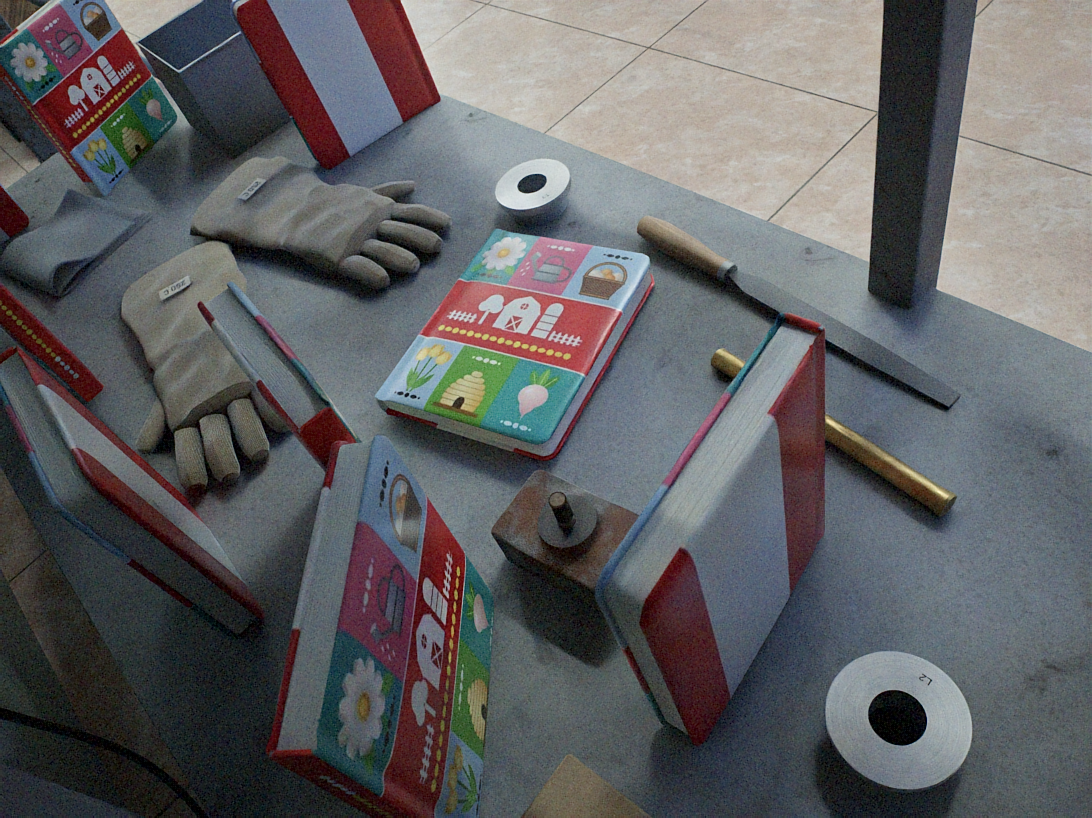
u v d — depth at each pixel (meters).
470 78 1.403
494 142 0.918
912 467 0.562
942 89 0.496
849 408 0.602
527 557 0.559
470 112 0.967
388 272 0.831
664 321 0.698
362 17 0.886
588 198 0.818
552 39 1.410
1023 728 0.452
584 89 1.294
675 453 0.618
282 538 0.667
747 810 0.465
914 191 0.558
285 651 0.604
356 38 0.896
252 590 0.644
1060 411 0.557
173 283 0.866
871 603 0.515
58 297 0.966
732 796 0.471
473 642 0.522
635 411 0.650
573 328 0.676
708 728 0.480
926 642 0.493
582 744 0.511
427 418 0.690
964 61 0.500
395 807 0.396
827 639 0.510
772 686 0.502
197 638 0.631
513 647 0.560
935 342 0.616
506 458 0.656
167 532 0.529
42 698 0.816
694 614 0.379
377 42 0.911
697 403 0.640
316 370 0.773
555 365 0.658
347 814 0.522
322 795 0.533
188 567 0.549
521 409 0.640
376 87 0.941
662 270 0.734
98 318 0.918
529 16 1.479
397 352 0.759
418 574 0.451
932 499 0.529
